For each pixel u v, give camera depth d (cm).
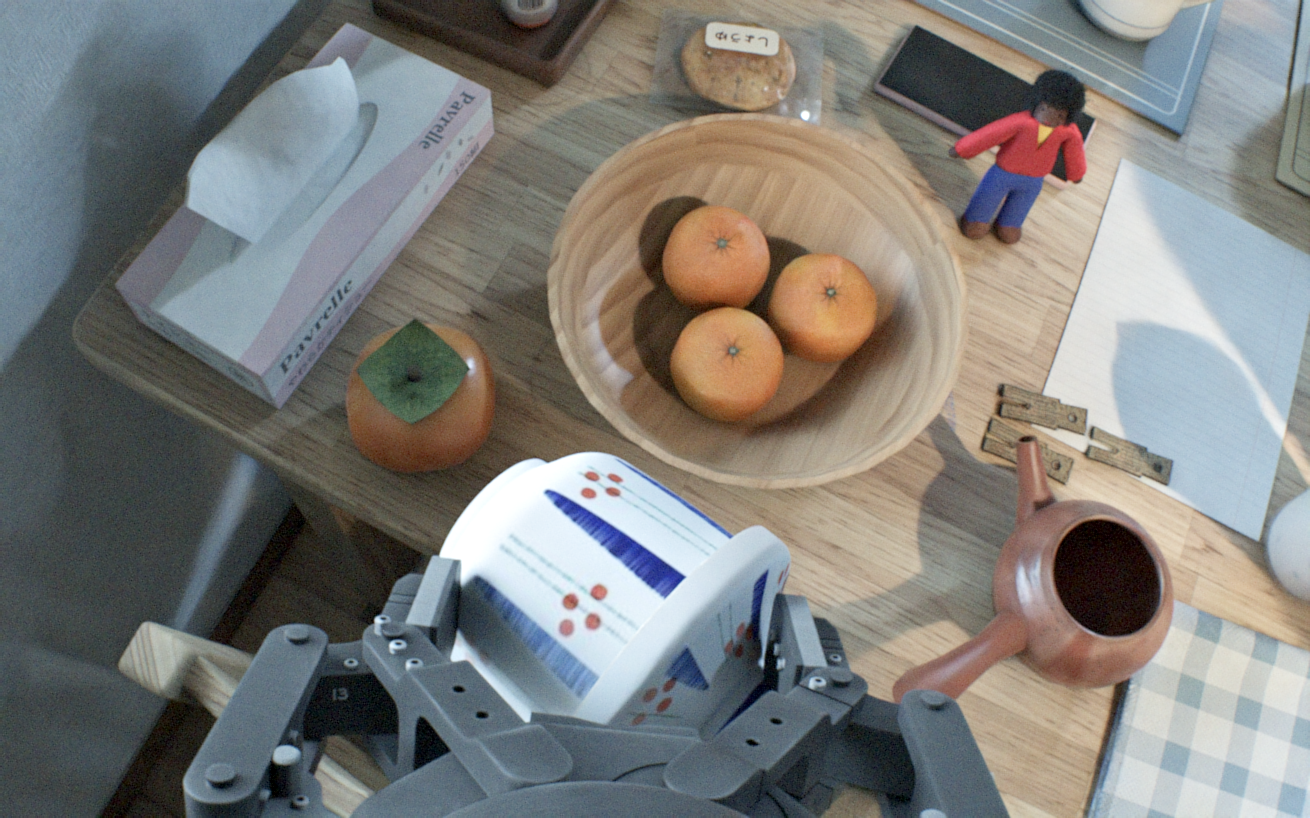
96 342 67.9
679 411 66.0
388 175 68.2
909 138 77.0
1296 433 69.1
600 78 77.8
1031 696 61.5
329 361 68.0
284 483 97.8
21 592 86.8
